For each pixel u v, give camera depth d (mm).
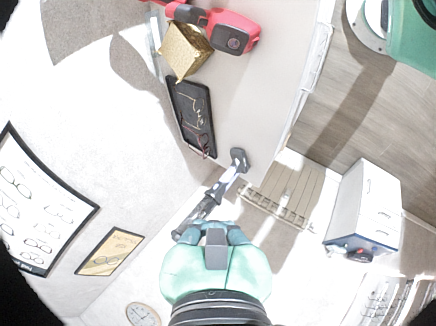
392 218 619
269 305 599
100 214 441
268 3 189
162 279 69
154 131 592
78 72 235
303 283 703
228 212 1116
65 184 268
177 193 974
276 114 335
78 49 204
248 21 216
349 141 1087
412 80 496
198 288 59
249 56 280
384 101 723
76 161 310
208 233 96
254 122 391
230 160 596
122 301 444
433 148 524
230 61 312
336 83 896
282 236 985
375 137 906
